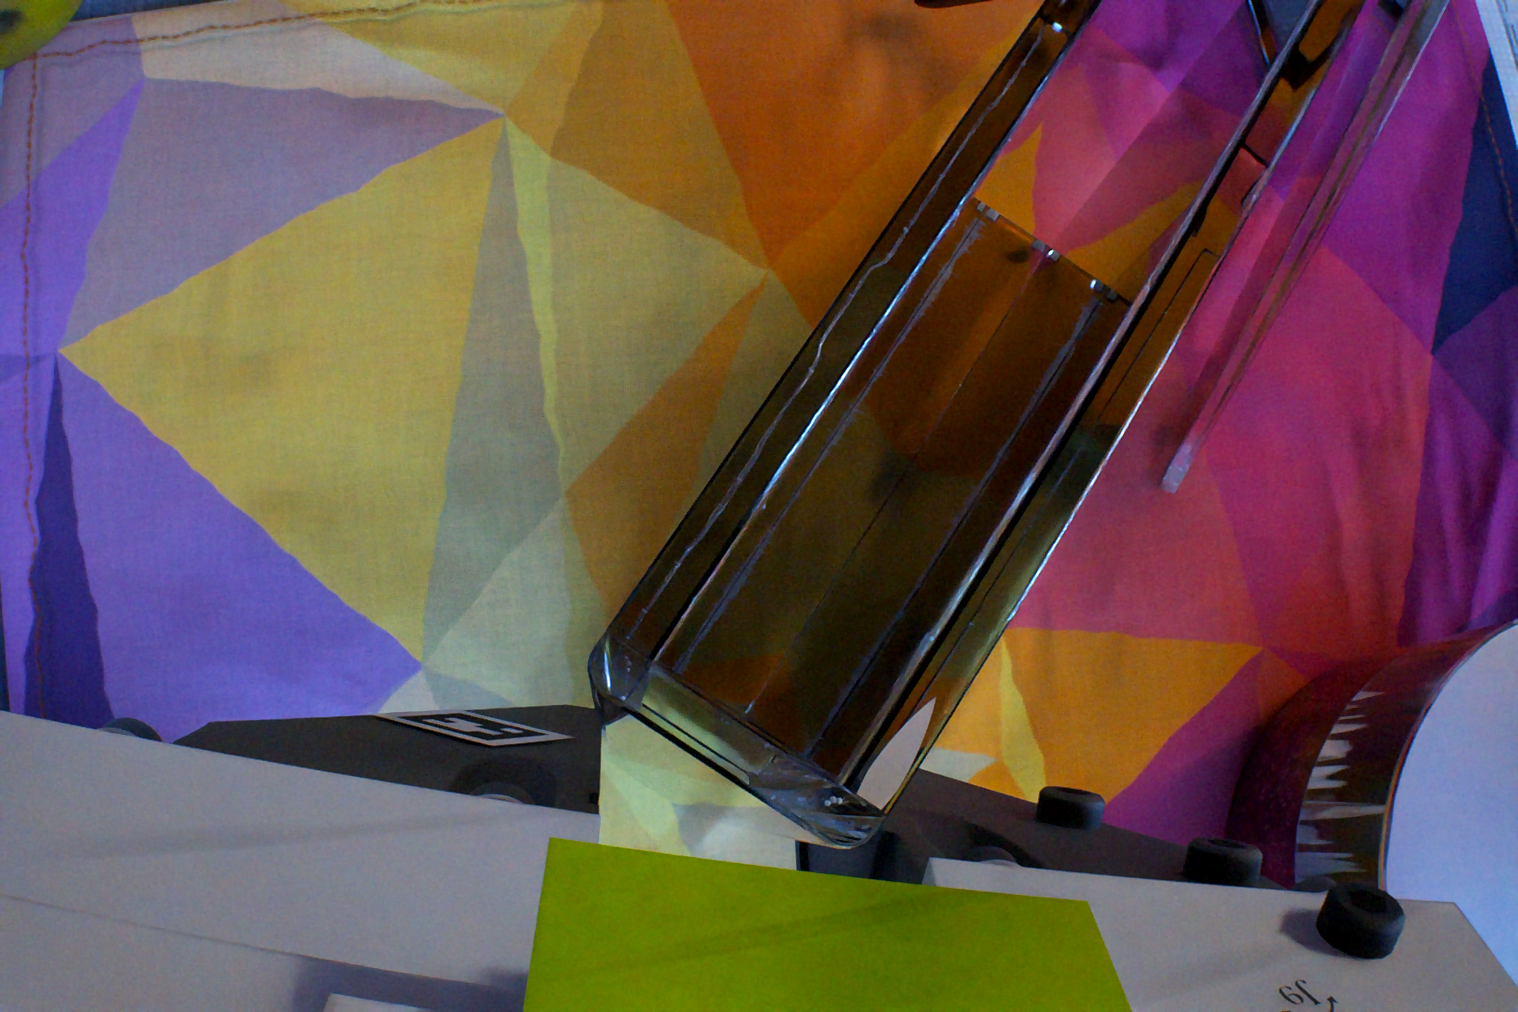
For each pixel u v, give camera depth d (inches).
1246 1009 3.31
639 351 11.85
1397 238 12.74
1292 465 12.19
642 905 2.63
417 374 11.65
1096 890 3.74
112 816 3.24
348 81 12.11
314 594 11.21
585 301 11.90
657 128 12.27
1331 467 12.22
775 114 12.39
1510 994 3.48
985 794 5.42
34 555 11.05
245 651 11.08
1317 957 3.56
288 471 11.39
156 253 11.65
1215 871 4.14
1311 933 3.67
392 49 12.21
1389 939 3.57
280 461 11.40
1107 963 2.68
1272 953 3.56
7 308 11.43
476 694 11.17
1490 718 8.93
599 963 2.44
